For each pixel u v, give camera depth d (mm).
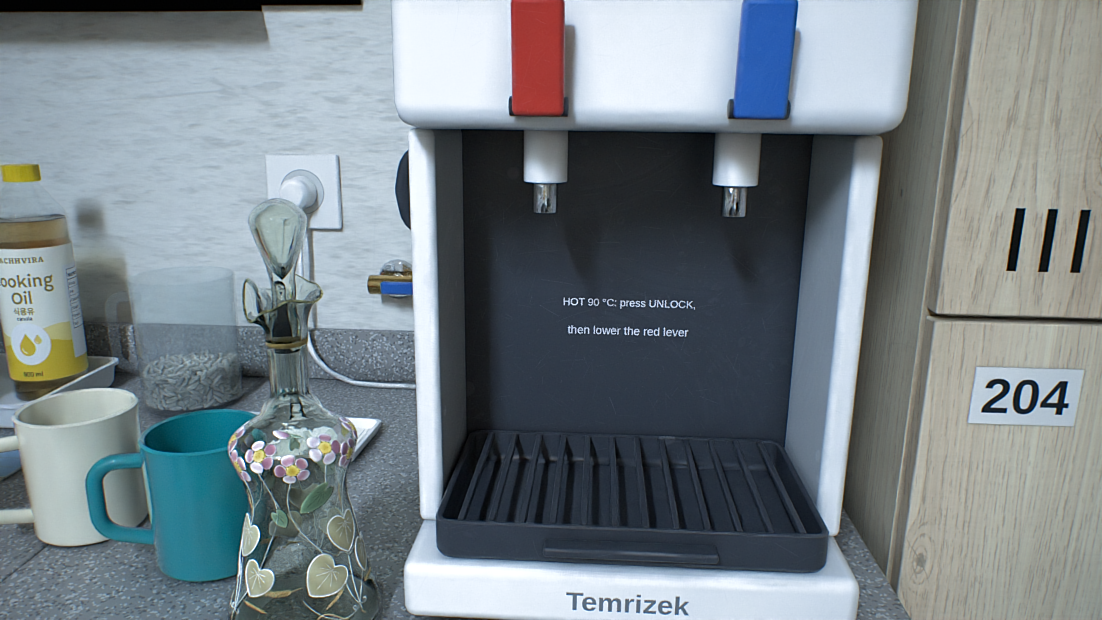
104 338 949
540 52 385
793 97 401
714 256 562
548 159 451
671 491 507
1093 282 502
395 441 768
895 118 403
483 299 580
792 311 568
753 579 460
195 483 511
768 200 550
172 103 892
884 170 609
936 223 517
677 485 564
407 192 611
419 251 472
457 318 550
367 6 853
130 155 910
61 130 908
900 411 564
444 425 512
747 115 390
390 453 741
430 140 456
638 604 465
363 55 866
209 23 868
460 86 410
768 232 555
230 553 532
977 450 534
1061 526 544
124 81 889
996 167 488
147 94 891
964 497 543
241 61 876
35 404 592
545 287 575
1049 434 528
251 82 881
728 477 577
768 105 387
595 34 400
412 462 723
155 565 553
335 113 883
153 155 908
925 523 550
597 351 585
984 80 476
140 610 502
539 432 599
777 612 461
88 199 926
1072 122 479
